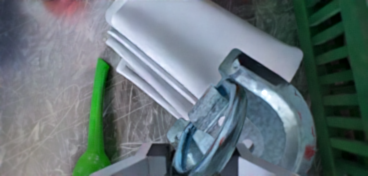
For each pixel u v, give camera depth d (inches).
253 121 4.98
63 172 11.74
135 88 12.05
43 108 12.08
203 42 8.80
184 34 9.06
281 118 4.77
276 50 7.96
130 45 10.23
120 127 11.88
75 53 12.32
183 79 8.38
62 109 12.05
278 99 4.69
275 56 7.93
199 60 8.51
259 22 12.22
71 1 12.60
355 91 10.73
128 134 11.84
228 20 8.59
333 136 10.65
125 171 2.85
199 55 8.61
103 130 11.89
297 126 4.59
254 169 2.82
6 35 12.52
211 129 5.12
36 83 12.22
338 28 9.21
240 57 4.91
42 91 12.17
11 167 11.83
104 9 12.51
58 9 12.58
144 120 11.88
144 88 9.96
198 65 8.42
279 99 4.68
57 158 11.82
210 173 2.63
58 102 12.09
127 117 11.92
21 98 12.16
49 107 12.08
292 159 4.72
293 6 12.18
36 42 12.43
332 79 9.95
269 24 12.19
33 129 11.99
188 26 9.12
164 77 9.20
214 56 8.53
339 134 11.00
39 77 12.25
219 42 8.62
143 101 11.98
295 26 12.15
